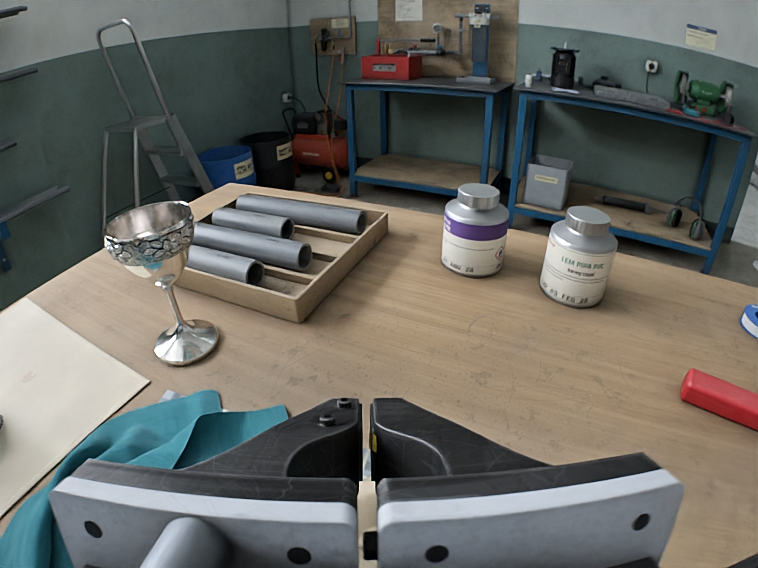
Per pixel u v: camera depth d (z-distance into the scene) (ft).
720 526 0.647
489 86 7.411
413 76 8.247
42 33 4.700
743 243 7.587
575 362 1.131
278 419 0.984
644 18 6.342
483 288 1.467
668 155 7.465
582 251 1.241
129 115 6.727
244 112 9.431
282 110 10.657
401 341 1.241
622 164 8.067
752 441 0.810
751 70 5.689
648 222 6.978
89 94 5.863
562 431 0.933
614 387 1.037
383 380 1.109
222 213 1.816
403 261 1.638
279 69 10.071
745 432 0.839
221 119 8.845
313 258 1.629
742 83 5.924
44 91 5.107
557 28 7.285
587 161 8.420
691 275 1.508
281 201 1.884
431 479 0.175
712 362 1.076
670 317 1.280
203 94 8.162
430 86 7.344
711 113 5.845
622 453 0.857
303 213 1.822
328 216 1.776
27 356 1.161
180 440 0.854
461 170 9.310
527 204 7.590
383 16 8.743
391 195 9.619
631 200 7.913
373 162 9.905
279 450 0.271
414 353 1.195
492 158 9.433
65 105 5.528
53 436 0.901
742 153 5.119
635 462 0.171
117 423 0.956
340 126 9.861
